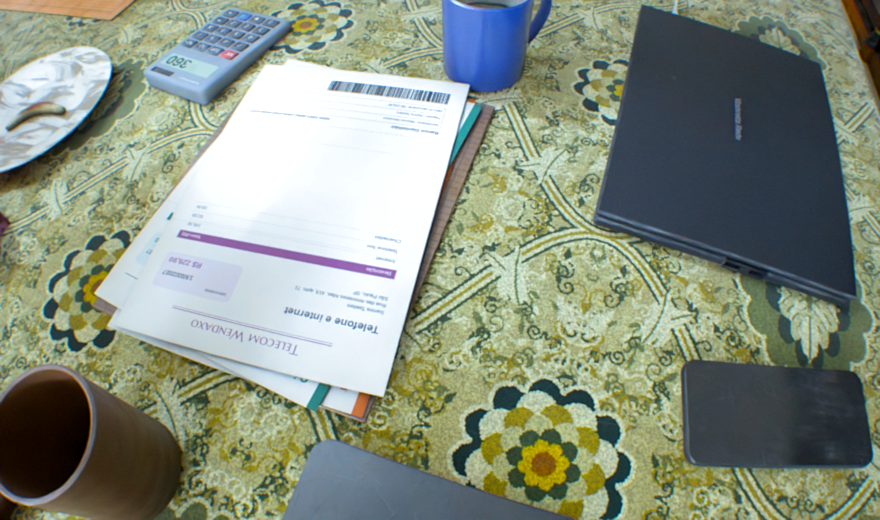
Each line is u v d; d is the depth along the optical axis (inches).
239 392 12.93
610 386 12.88
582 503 11.36
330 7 22.30
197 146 17.72
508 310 14.11
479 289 14.46
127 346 13.60
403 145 16.89
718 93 17.77
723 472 11.52
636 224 14.63
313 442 12.26
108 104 19.37
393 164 16.45
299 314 13.68
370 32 21.07
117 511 9.60
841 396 11.97
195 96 18.56
